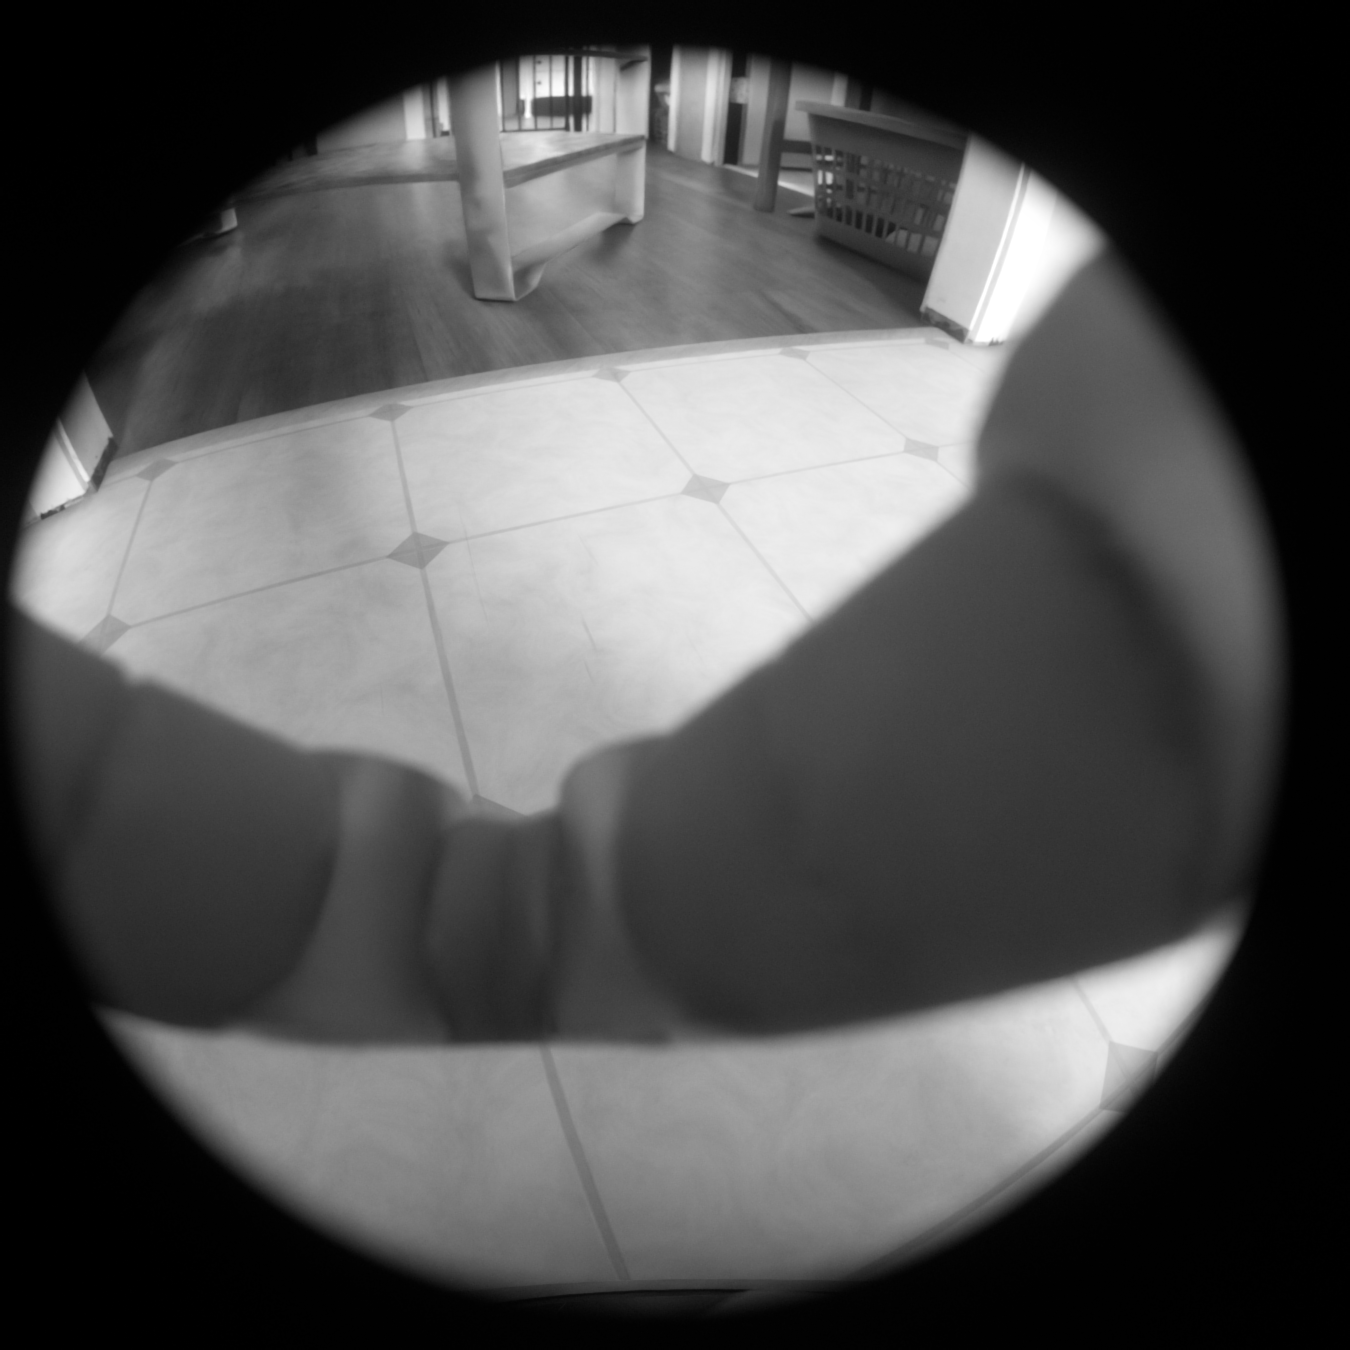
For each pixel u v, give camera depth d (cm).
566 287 76.2
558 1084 20.9
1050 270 64.2
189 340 67.3
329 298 74.6
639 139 91.0
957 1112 20.3
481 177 58.6
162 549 39.5
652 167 158.8
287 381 57.0
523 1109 20.2
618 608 36.8
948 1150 19.4
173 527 41.2
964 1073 21.2
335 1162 18.5
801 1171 19.1
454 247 91.0
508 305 71.2
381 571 38.3
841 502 45.1
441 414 52.0
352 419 51.4
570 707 31.9
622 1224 17.9
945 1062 21.5
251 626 34.9
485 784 28.8
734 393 56.3
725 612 36.9
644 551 40.4
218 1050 20.4
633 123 91.4
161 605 35.9
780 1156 19.5
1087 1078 20.6
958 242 64.3
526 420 51.5
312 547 39.7
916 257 85.2
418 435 49.5
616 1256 17.2
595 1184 18.8
